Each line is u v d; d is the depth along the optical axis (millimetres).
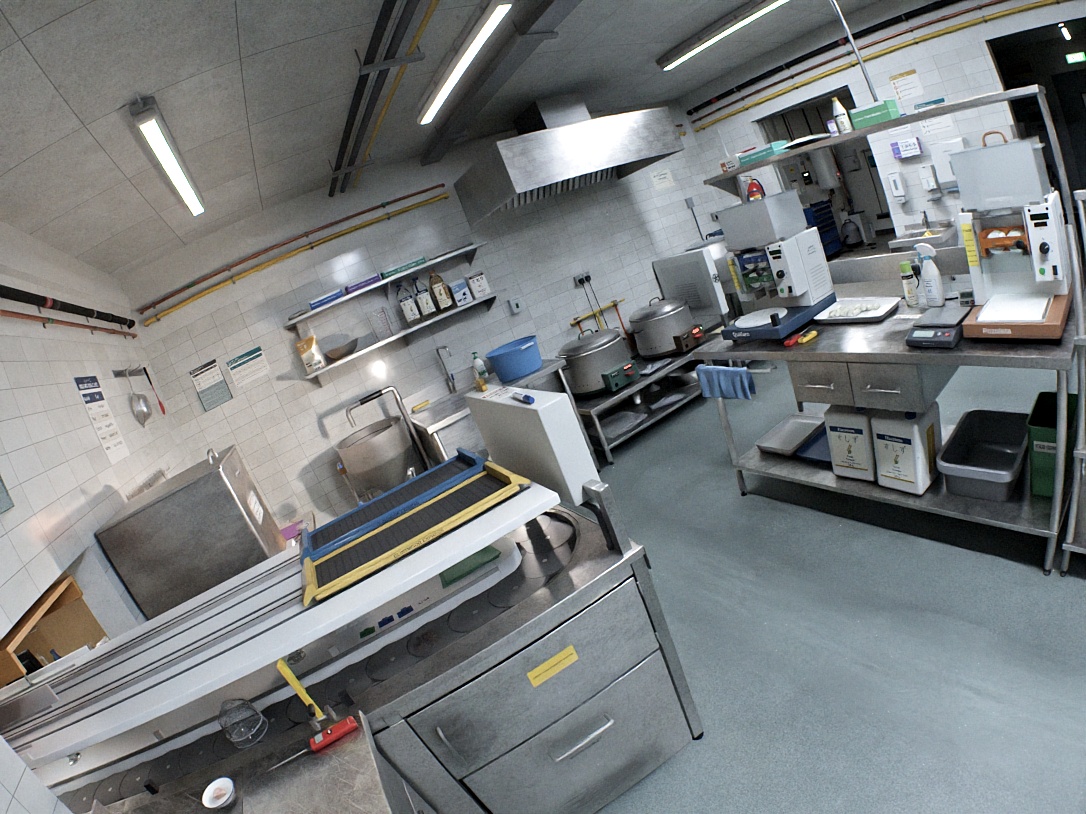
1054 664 924
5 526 871
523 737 1135
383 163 3491
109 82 1047
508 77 2491
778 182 4343
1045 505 1284
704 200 4901
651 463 3538
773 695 1465
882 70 2860
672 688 1339
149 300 2912
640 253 4590
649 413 4039
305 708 1048
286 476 3428
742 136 4326
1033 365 1088
